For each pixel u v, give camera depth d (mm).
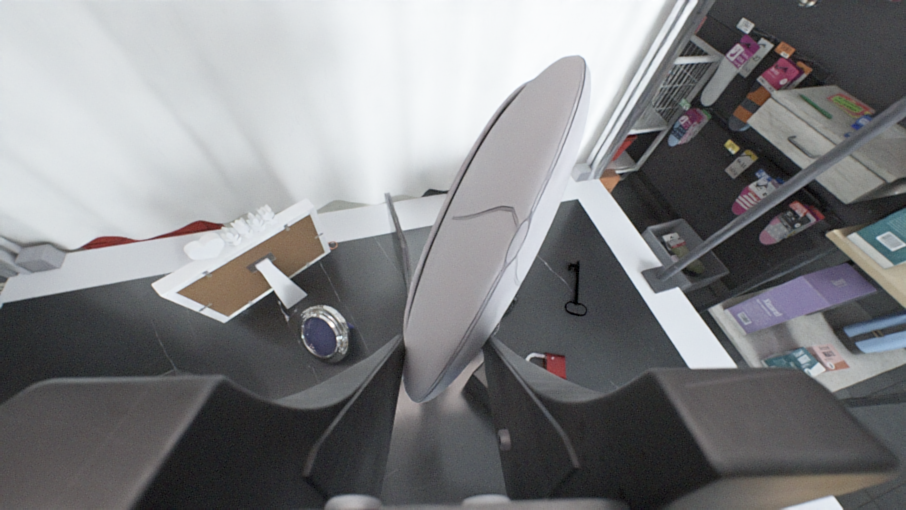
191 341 542
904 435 1369
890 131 977
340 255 662
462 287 94
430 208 757
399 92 552
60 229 582
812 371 1135
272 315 580
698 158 1631
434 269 128
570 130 86
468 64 553
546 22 530
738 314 1309
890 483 1262
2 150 450
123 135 487
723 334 1550
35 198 532
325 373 535
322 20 428
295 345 555
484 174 112
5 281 970
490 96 608
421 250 688
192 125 494
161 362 521
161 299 577
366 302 611
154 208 604
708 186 1609
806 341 1325
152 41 397
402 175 719
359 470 78
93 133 477
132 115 460
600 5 522
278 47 450
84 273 591
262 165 596
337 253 664
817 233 1240
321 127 567
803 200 1237
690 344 628
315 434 54
